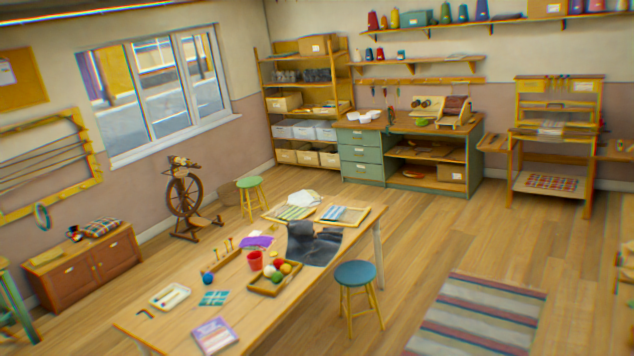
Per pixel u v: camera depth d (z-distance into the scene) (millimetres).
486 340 2827
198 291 2550
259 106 6129
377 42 5247
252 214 5081
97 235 3972
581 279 3237
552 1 3871
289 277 2504
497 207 4425
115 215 4495
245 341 2109
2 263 3134
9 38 3530
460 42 4695
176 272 4141
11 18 2543
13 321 3687
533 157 4600
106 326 3520
